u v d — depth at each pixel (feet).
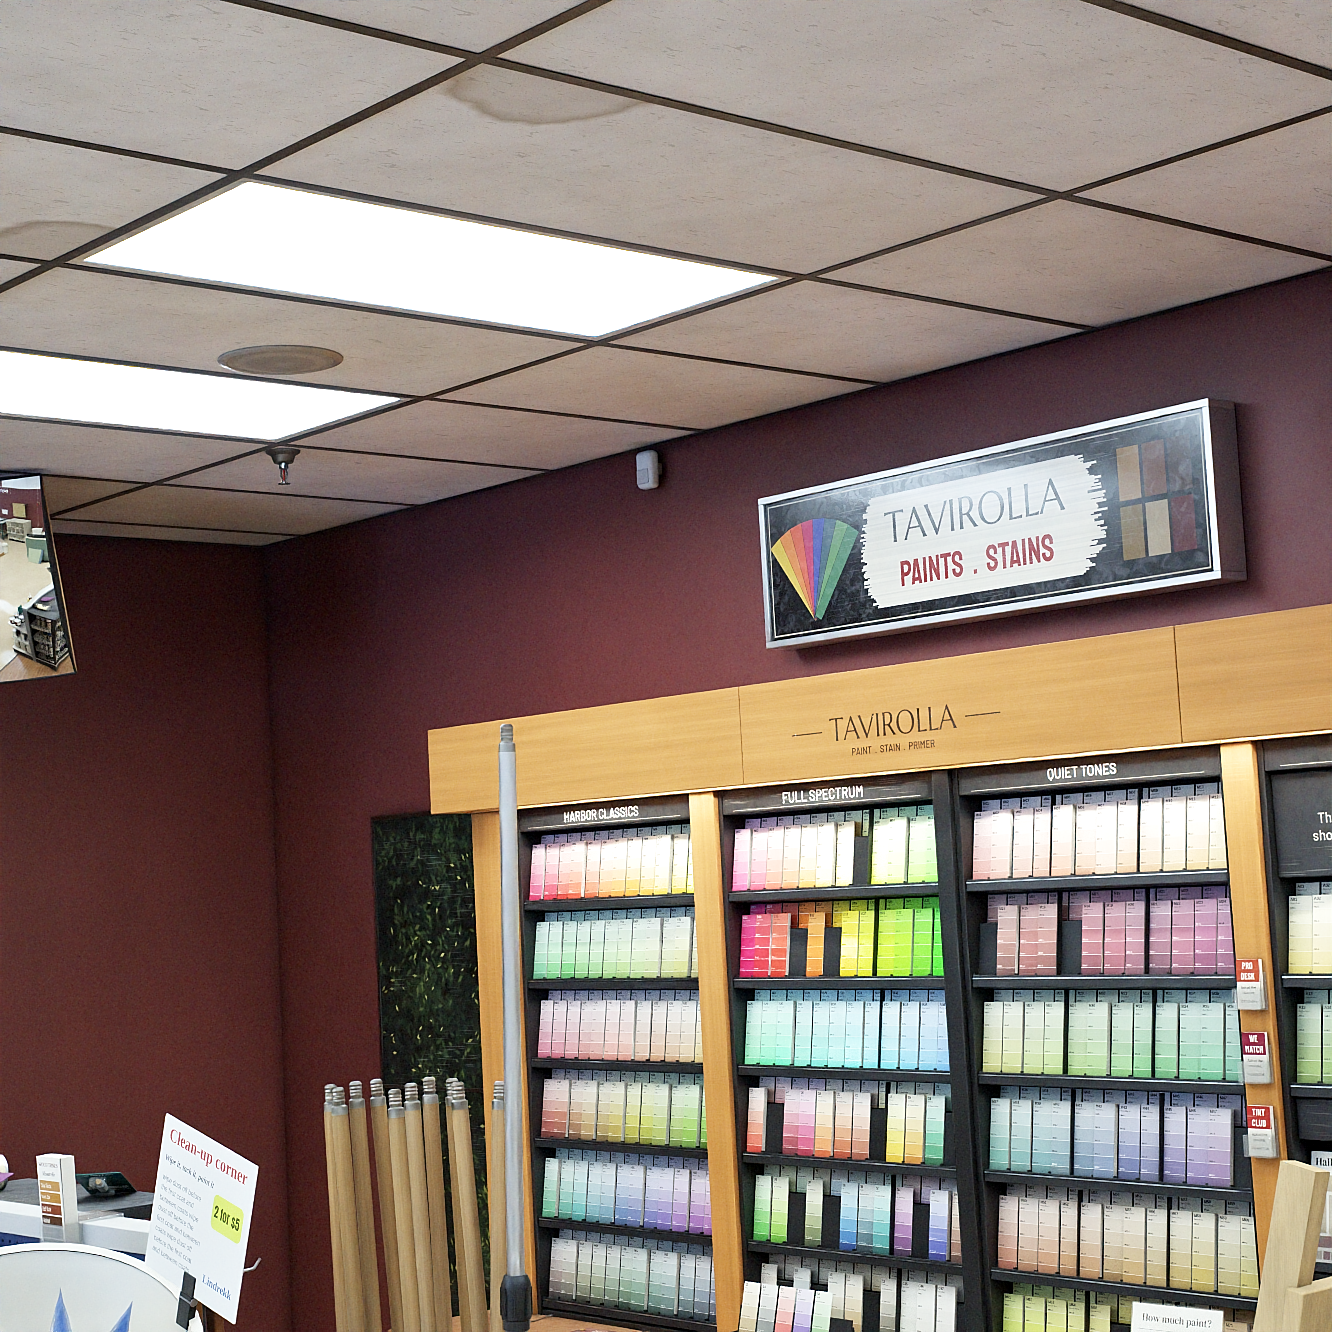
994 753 15.719
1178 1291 15.151
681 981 18.721
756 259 14.236
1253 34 10.813
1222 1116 15.032
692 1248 18.867
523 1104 20.073
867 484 17.830
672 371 17.212
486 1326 11.093
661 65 10.790
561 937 20.001
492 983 20.424
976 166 12.592
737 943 18.338
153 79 10.639
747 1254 18.086
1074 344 16.746
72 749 22.991
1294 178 13.137
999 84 11.290
